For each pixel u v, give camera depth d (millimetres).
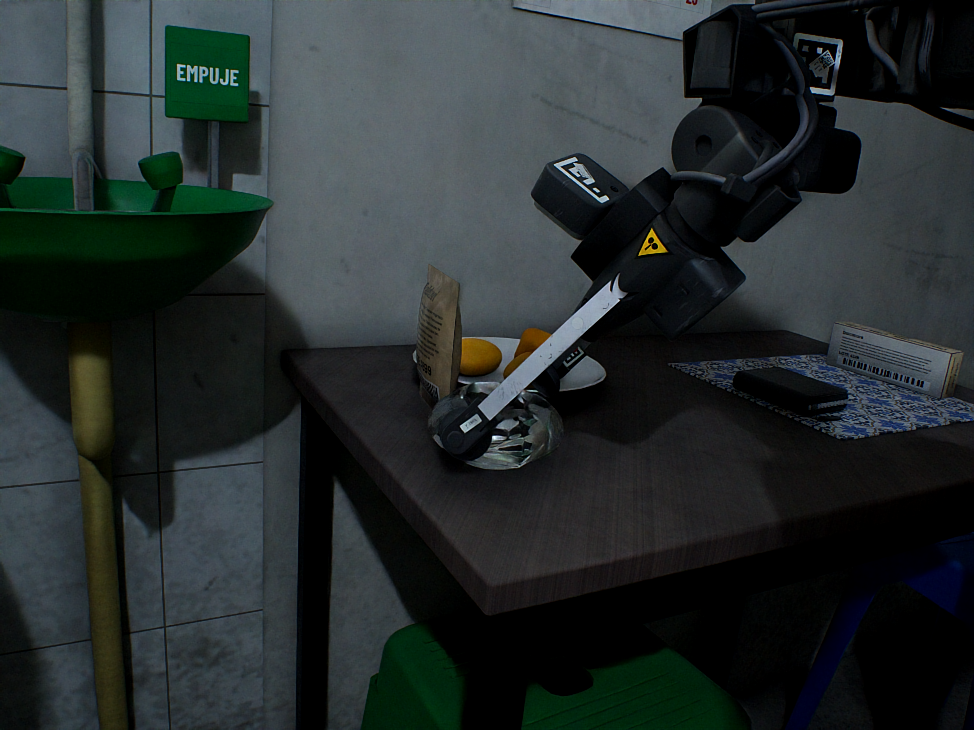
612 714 765
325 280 891
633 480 612
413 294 947
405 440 651
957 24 346
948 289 1456
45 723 871
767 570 619
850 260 1300
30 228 451
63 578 837
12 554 805
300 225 861
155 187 586
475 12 885
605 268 495
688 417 777
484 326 1005
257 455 903
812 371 997
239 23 768
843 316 1331
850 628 1293
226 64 704
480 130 928
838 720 1451
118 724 865
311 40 812
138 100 745
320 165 853
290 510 950
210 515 896
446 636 864
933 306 1448
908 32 369
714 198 433
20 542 806
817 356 1084
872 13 395
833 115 448
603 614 544
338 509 981
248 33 774
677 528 537
